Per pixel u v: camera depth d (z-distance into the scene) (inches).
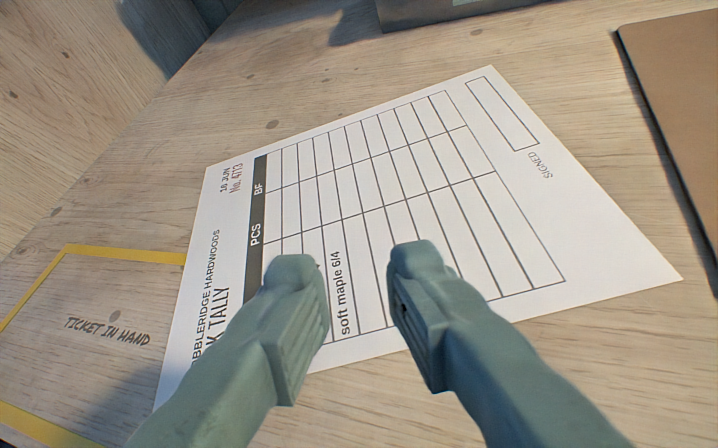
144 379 7.98
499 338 2.94
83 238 12.43
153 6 24.12
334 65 14.62
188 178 12.72
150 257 10.59
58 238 12.96
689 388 5.02
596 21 10.94
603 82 9.24
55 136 18.97
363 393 6.34
